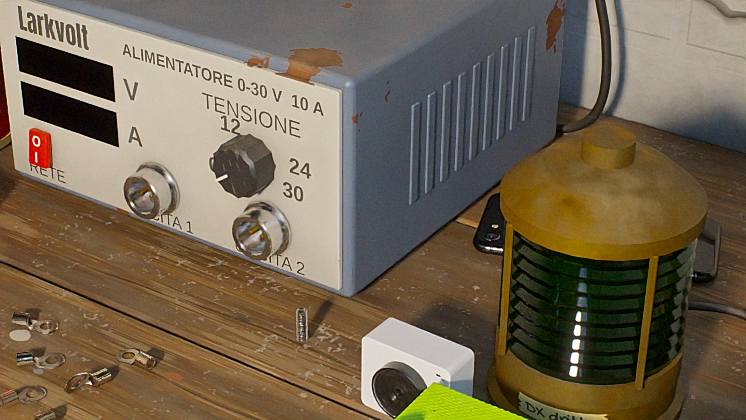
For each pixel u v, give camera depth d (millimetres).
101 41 808
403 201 804
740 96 951
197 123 792
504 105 874
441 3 815
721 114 964
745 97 949
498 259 839
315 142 749
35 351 755
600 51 996
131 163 835
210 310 790
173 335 775
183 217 829
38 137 865
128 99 815
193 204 819
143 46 791
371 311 791
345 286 785
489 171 885
